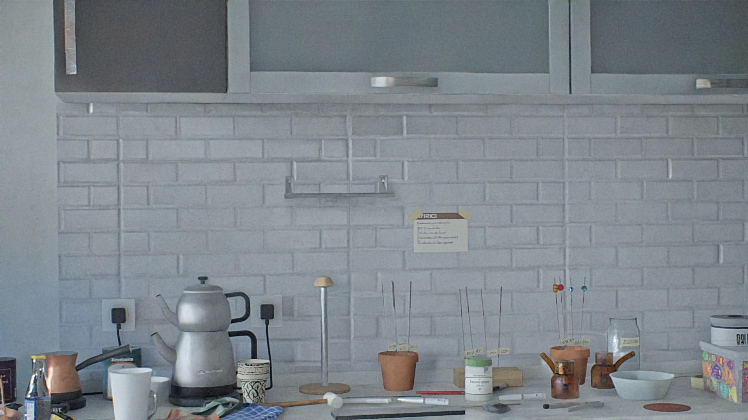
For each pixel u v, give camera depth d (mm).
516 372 3208
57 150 3153
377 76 2966
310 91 2941
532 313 3364
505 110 3343
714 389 3036
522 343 3360
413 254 3308
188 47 2893
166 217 3200
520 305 3358
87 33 2855
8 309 3145
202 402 2925
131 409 2621
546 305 3370
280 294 3251
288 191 3247
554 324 3374
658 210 3418
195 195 3211
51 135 3156
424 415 2800
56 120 3151
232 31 2909
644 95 3100
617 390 3026
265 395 3113
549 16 3035
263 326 3236
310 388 3137
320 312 3269
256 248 3239
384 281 3296
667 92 3086
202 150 3212
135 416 2625
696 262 3439
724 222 3450
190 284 3213
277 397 3081
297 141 3252
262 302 3235
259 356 3245
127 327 3179
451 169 3321
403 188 3301
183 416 2717
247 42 2915
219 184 3221
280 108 3244
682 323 3435
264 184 3240
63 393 2919
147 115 3188
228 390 2982
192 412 2867
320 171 3264
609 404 2935
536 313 3366
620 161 3398
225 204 3224
